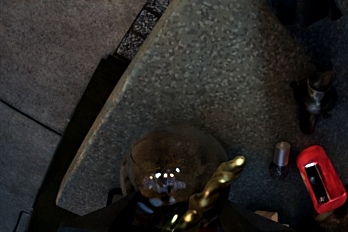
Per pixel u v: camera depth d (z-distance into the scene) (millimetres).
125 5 1039
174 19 210
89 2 1021
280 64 233
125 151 285
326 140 286
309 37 218
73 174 306
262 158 297
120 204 173
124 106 254
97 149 283
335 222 329
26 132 1388
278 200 344
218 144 239
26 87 1229
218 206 214
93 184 315
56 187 541
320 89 208
